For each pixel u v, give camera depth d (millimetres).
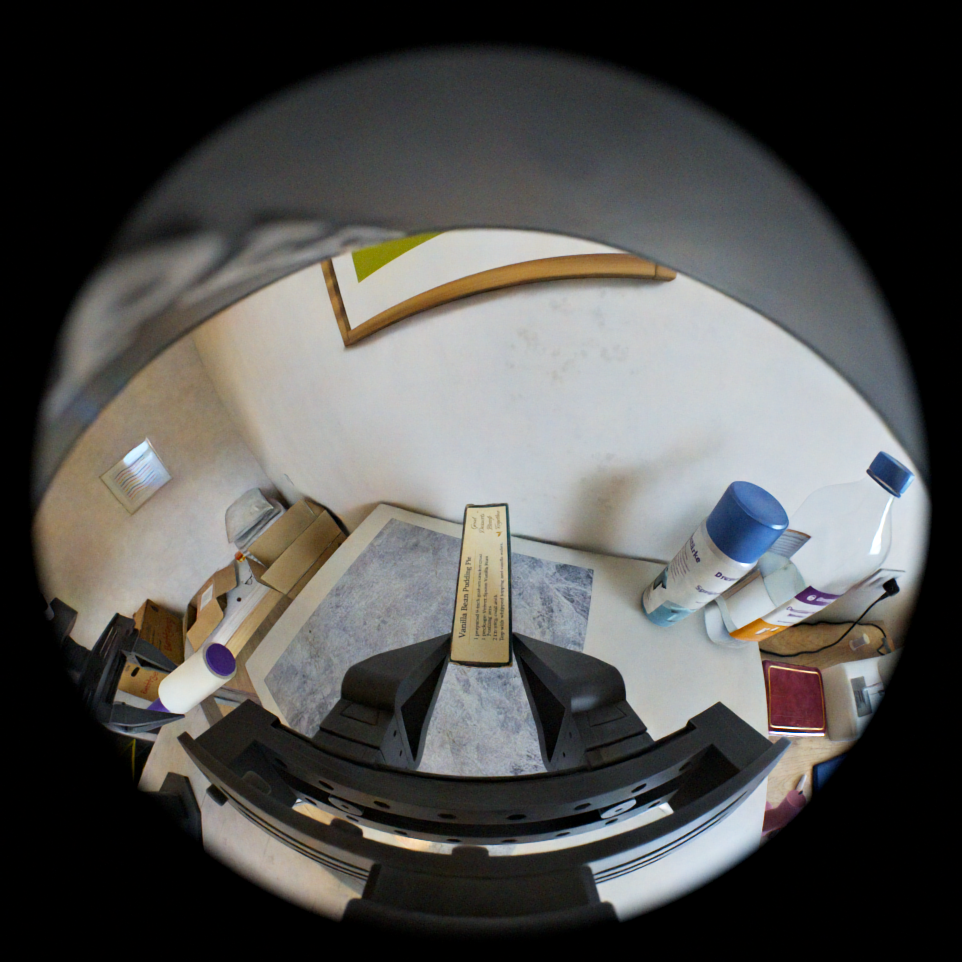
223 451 1075
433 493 403
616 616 217
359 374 281
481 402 240
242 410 730
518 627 236
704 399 127
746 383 94
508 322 168
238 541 909
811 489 82
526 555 321
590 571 276
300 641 232
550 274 115
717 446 142
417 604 281
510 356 191
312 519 975
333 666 206
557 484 271
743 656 108
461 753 126
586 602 242
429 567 332
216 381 746
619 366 152
